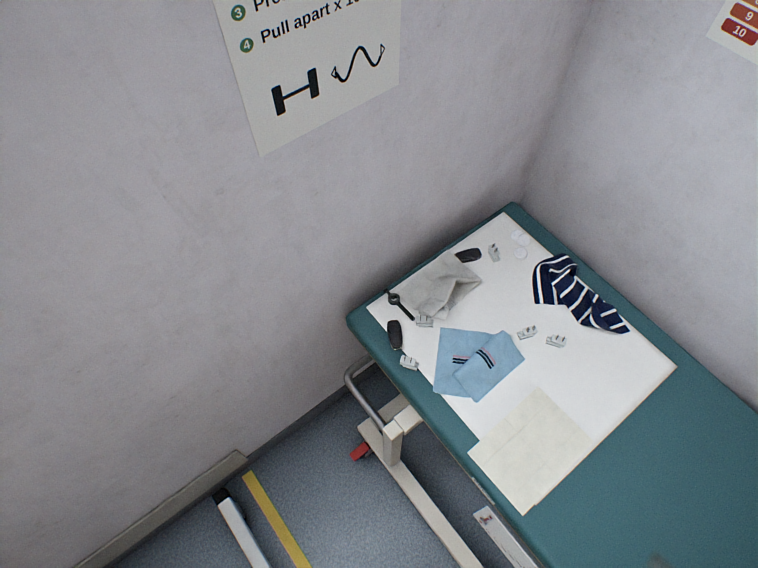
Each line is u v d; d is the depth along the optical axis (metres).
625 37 1.067
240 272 0.962
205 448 1.457
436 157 1.128
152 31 0.545
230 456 1.606
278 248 0.987
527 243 1.374
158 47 0.562
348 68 0.766
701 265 1.231
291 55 0.683
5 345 0.720
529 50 1.059
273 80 0.693
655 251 1.327
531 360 1.216
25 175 0.567
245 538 1.572
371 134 0.920
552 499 1.059
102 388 0.941
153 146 0.648
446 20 0.832
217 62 0.622
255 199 0.844
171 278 0.849
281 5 0.620
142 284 0.814
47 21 0.476
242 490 1.776
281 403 1.592
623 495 1.062
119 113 0.587
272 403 1.543
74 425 0.966
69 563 1.417
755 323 1.194
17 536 1.123
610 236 1.432
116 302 0.805
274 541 1.694
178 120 0.644
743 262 1.132
